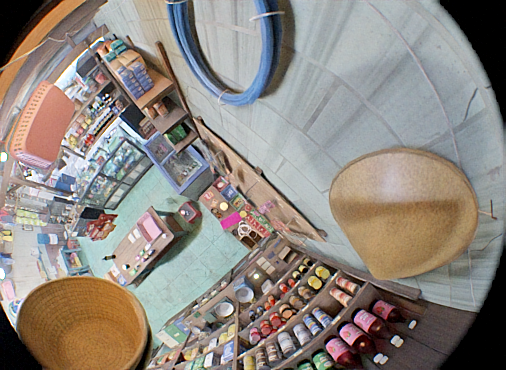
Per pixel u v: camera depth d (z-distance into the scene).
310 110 0.279
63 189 1.431
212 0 0.156
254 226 1.698
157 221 1.808
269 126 0.446
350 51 0.120
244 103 0.354
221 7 0.169
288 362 0.357
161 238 1.759
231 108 0.529
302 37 0.154
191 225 2.557
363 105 0.173
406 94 0.096
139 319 0.215
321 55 0.161
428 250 0.102
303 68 0.208
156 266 2.363
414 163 0.124
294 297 0.863
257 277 1.532
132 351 0.147
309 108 0.276
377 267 0.186
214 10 0.183
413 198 0.130
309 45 0.159
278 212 1.097
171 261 2.398
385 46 0.073
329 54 0.150
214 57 0.340
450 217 0.070
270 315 0.851
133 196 2.665
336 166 0.339
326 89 0.209
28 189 1.165
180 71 0.552
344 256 0.733
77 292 0.181
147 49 0.553
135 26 0.380
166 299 2.207
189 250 2.455
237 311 1.214
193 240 2.497
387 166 0.170
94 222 0.761
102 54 0.578
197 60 0.353
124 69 0.495
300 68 0.212
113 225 0.942
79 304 0.165
